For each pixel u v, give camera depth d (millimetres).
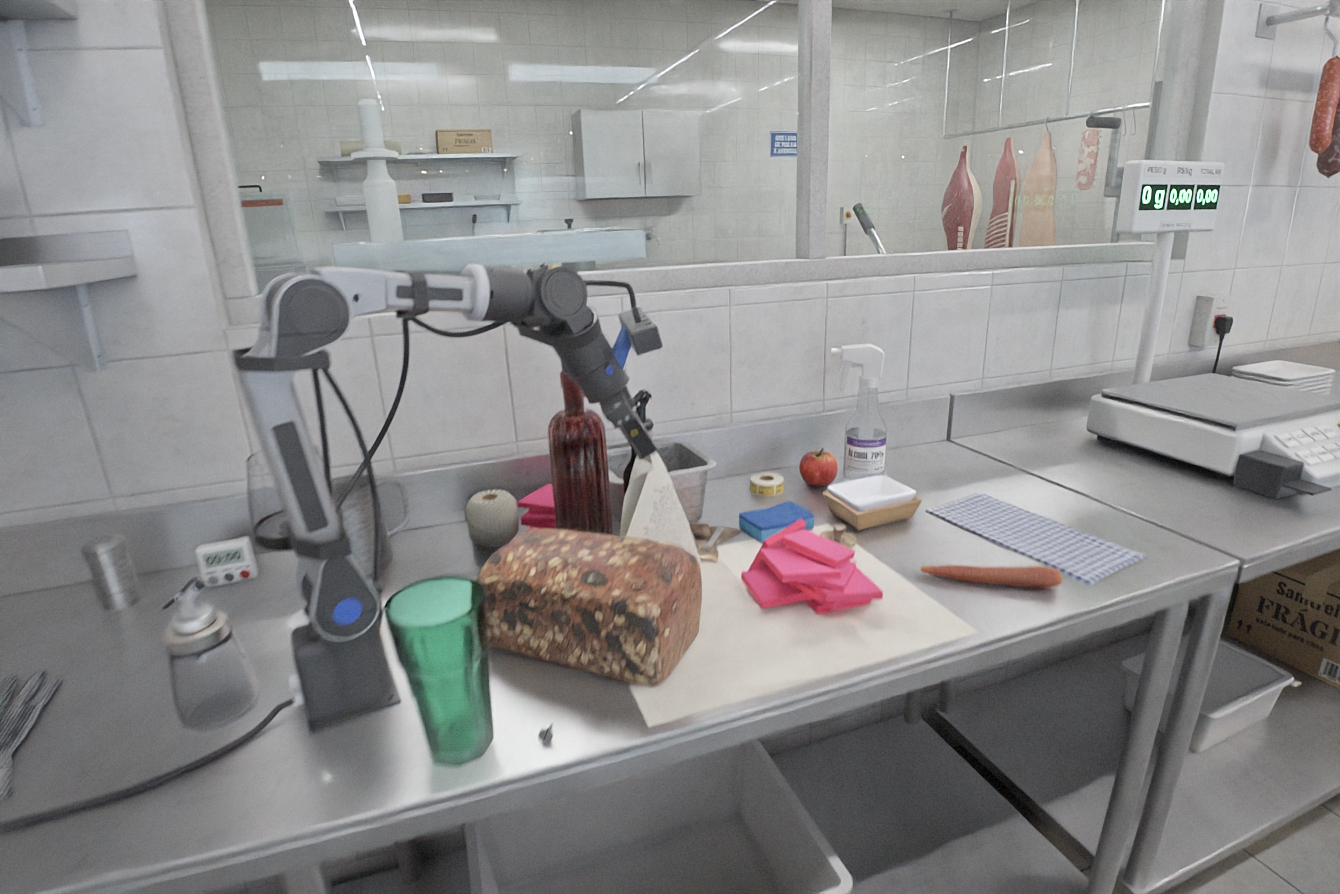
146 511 972
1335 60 1372
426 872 1275
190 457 989
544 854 1251
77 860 520
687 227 5478
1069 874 1211
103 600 887
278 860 549
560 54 4800
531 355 1118
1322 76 1395
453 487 1118
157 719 683
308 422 1031
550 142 4949
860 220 1888
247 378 569
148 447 966
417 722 674
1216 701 1450
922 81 5802
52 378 901
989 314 1415
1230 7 1405
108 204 869
